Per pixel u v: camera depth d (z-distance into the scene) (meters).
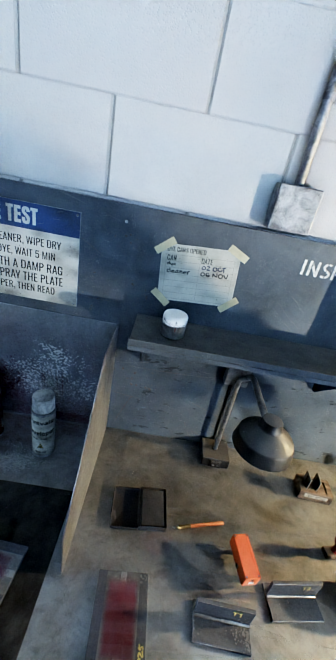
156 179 0.734
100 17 0.609
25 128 0.699
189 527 0.807
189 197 0.749
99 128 0.693
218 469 0.994
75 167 0.730
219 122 0.679
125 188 0.746
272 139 0.689
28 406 1.031
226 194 0.743
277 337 0.881
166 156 0.712
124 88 0.658
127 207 0.741
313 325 0.860
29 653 0.562
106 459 0.950
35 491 0.820
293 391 0.963
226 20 0.606
